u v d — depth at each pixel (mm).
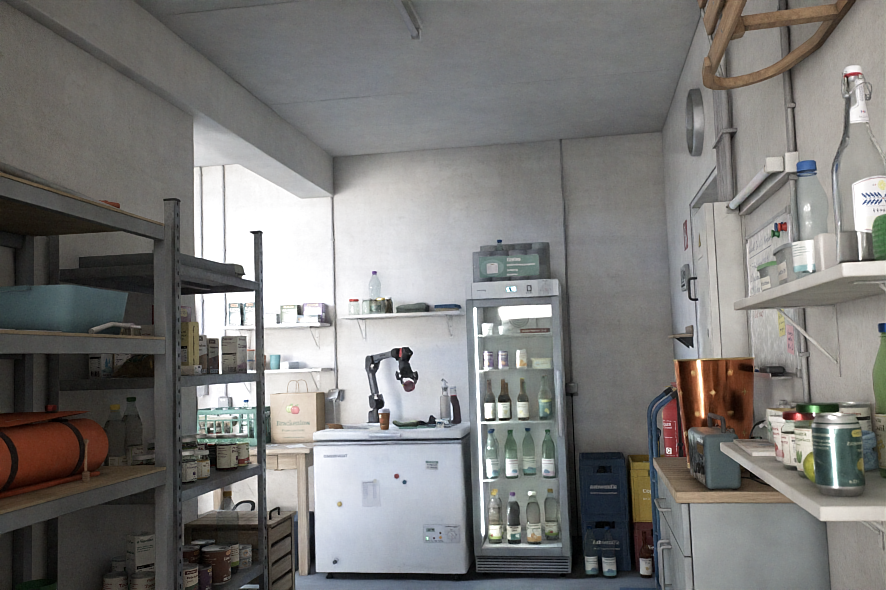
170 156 3638
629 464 5098
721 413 2373
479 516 4886
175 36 3607
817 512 1154
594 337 5453
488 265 5094
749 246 2746
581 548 5373
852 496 1211
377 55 3945
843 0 1663
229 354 3219
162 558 2451
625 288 5441
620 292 5444
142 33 3331
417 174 5736
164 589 2443
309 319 5562
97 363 2798
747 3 2662
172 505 2494
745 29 1758
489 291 4969
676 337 4447
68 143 2914
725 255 2856
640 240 5446
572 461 5421
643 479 4919
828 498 1201
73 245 2915
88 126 3038
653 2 3455
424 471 4890
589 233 5506
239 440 5353
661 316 5389
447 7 3436
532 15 3544
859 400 1743
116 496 2207
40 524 2677
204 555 2995
